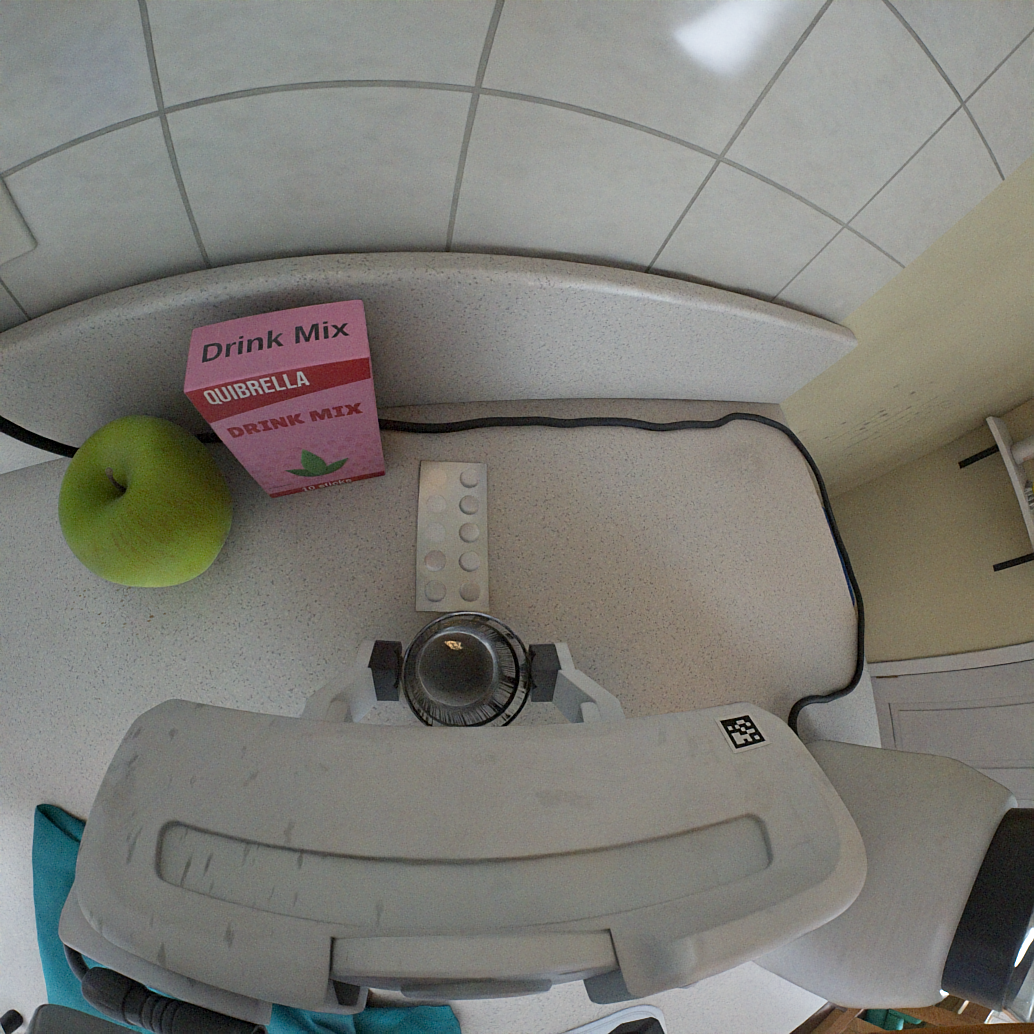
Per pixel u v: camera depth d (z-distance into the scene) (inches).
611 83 3.70
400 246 5.88
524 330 7.34
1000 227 5.34
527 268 6.14
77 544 3.88
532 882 2.53
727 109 4.07
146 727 2.85
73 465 4.06
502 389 9.18
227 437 5.07
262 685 6.27
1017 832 2.60
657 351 8.87
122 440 4.48
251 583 6.80
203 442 7.17
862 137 4.13
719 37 2.87
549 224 6.12
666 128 4.46
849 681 10.21
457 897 2.34
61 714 4.40
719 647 9.25
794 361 10.27
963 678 33.92
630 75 3.58
